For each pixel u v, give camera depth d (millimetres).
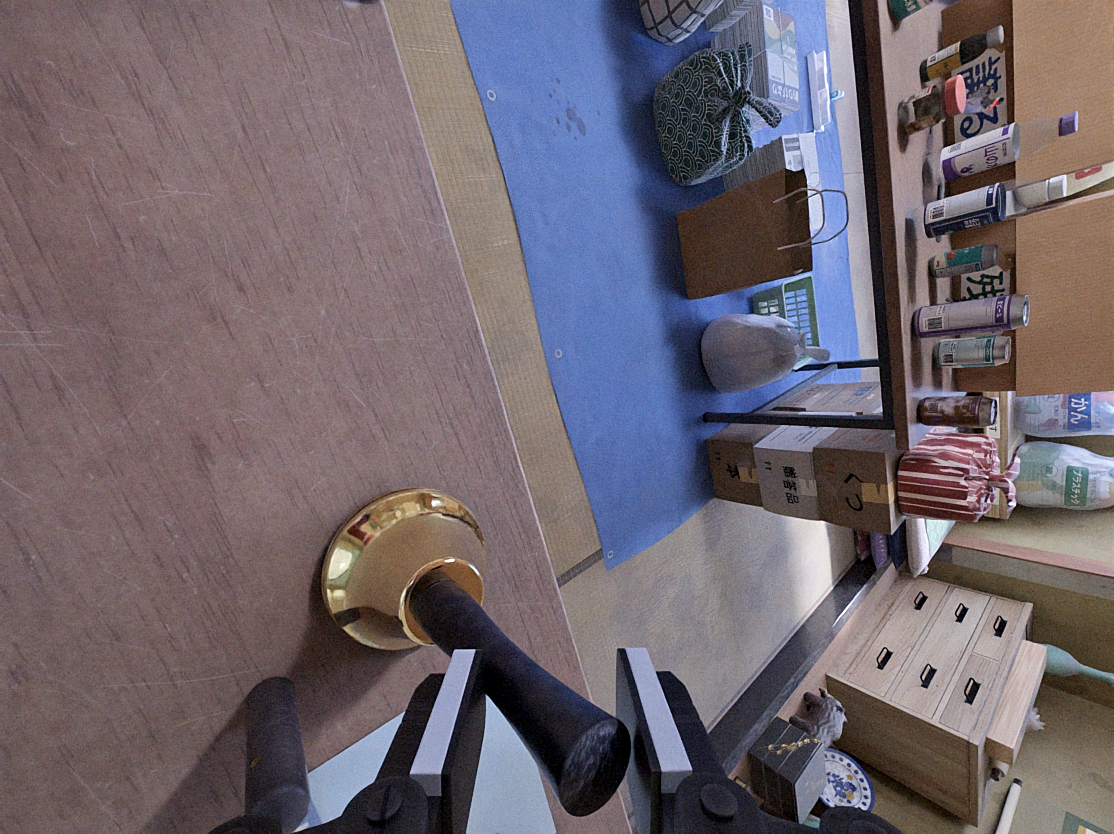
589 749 78
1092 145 817
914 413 960
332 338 161
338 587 158
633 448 1249
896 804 1729
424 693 94
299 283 154
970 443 996
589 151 1101
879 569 2109
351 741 173
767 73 1228
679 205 1299
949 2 946
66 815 128
